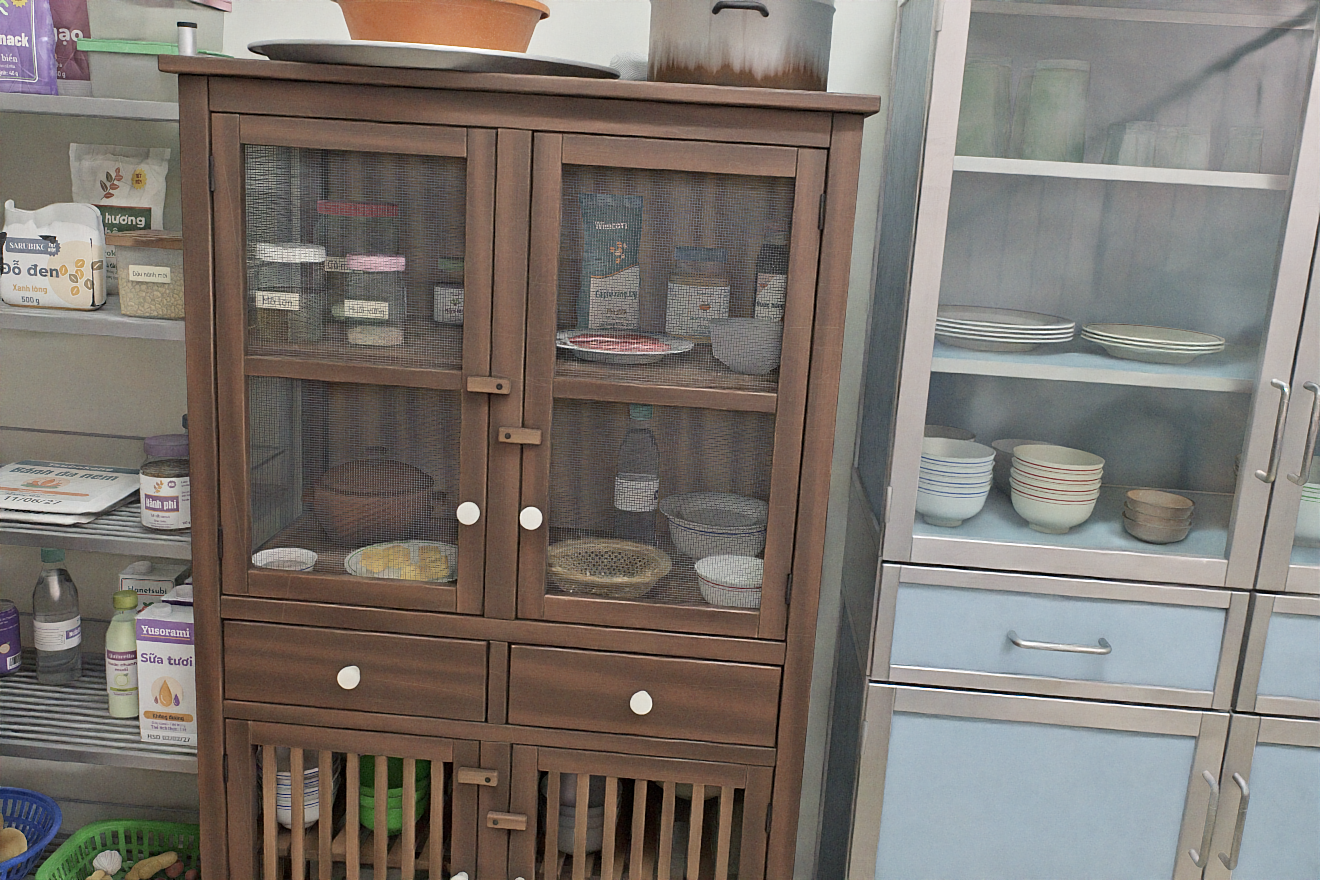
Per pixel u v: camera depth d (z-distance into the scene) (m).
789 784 1.566
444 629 1.556
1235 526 1.458
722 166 1.405
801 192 1.405
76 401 2.008
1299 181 1.366
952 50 1.362
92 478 1.826
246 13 1.850
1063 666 1.519
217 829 1.641
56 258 1.637
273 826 1.643
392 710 1.586
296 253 1.526
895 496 1.480
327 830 1.639
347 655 1.573
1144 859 1.568
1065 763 1.547
